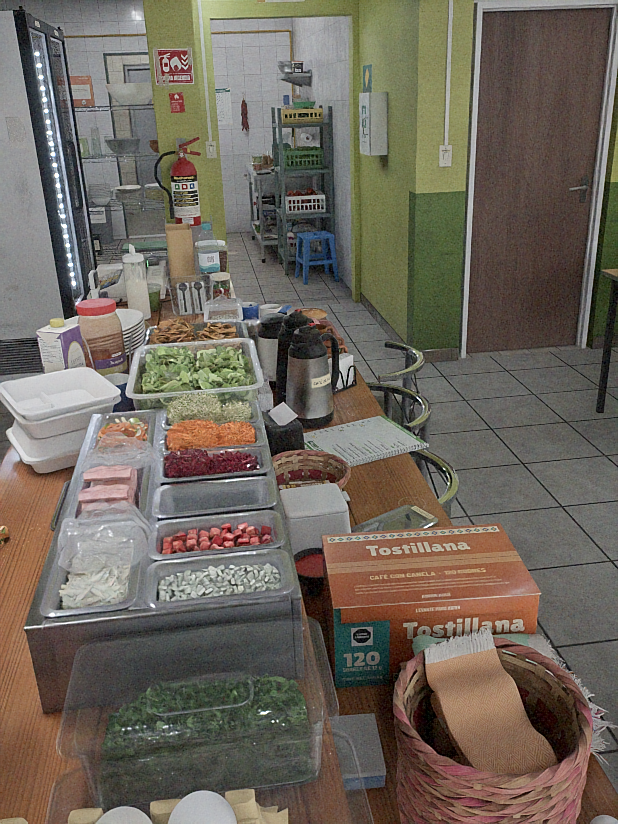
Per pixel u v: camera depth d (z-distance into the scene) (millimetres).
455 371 4667
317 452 1703
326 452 1698
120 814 455
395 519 1575
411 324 4769
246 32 8892
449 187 4440
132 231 10119
